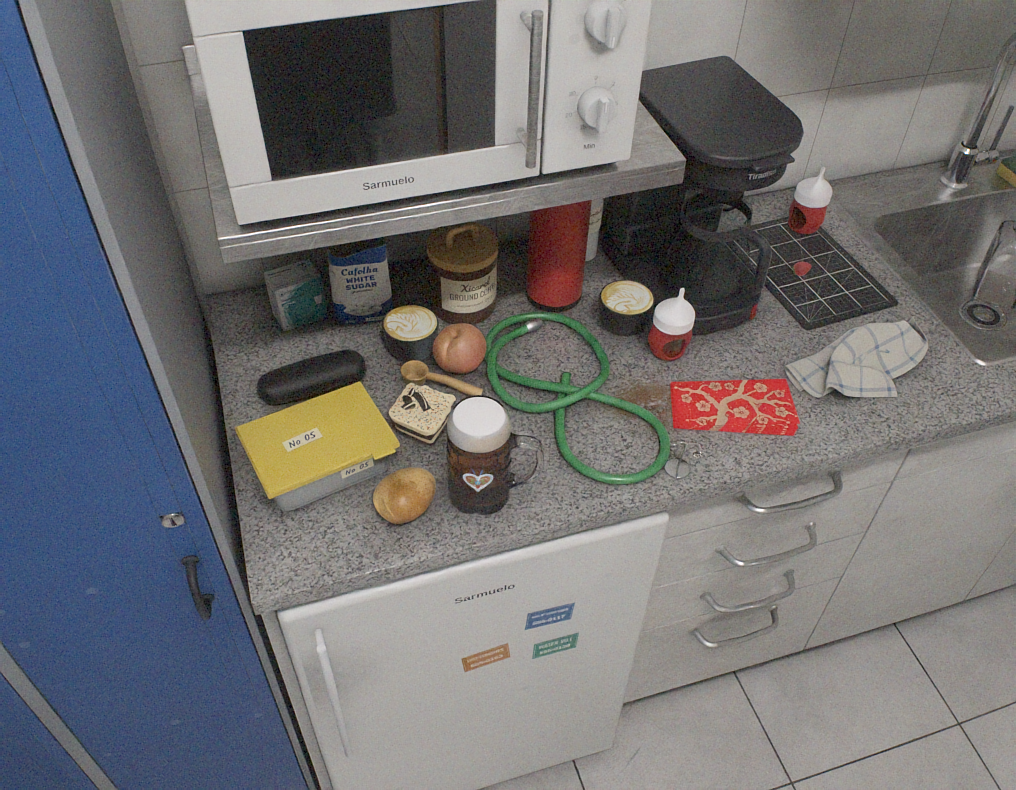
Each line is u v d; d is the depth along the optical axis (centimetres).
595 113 100.6
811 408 136.0
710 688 201.5
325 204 101.2
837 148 170.7
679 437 131.9
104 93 91.5
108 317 84.3
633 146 114.1
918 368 141.9
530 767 181.5
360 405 126.5
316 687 132.9
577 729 174.7
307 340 144.8
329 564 116.8
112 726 135.4
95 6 98.1
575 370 140.9
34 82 67.5
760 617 172.8
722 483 126.4
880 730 195.4
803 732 195.0
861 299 152.3
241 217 99.3
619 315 141.6
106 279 81.4
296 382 133.1
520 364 141.7
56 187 73.9
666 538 141.3
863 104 164.9
